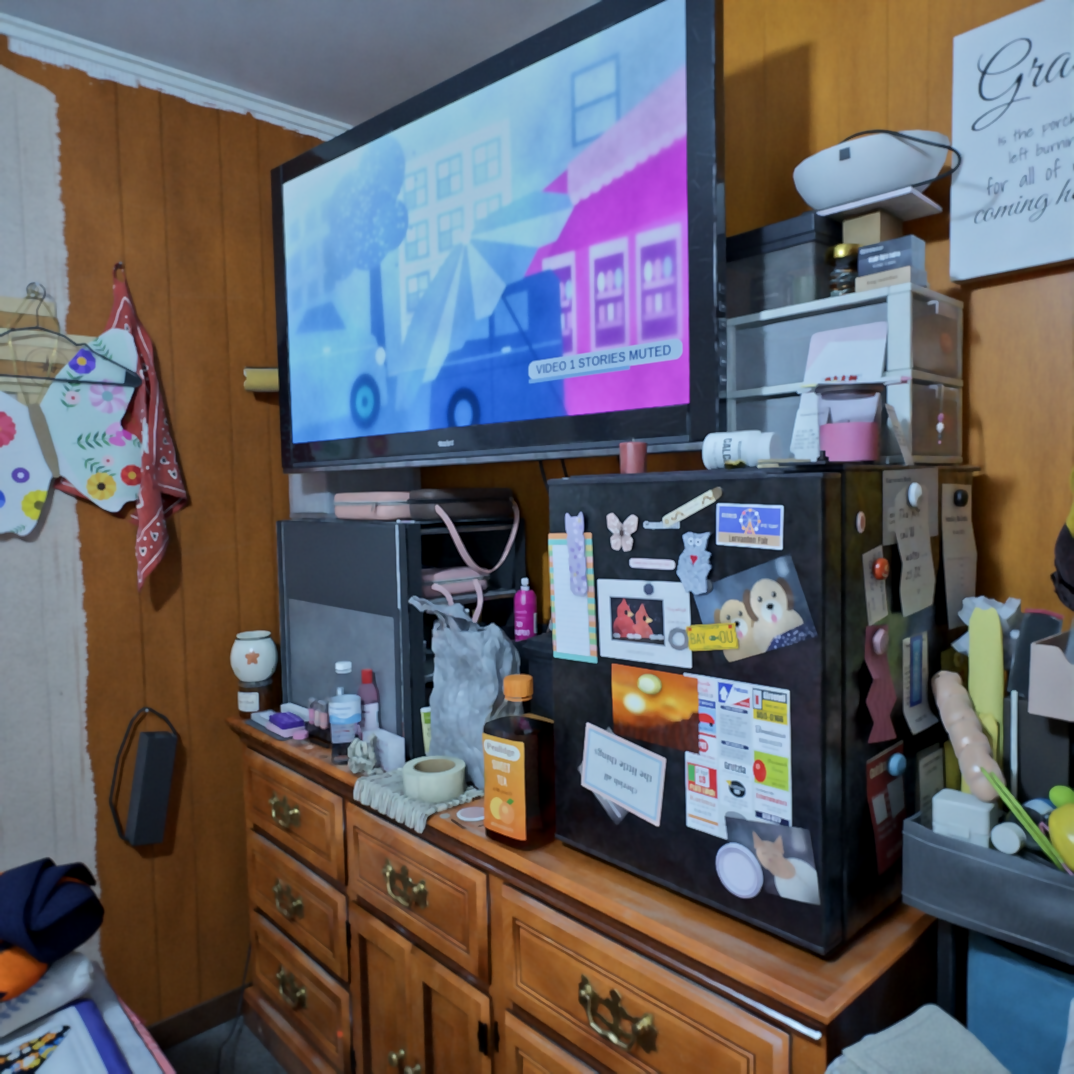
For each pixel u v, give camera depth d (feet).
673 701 3.485
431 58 6.291
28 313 5.772
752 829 3.222
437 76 6.564
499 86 4.589
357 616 7.353
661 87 3.912
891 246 3.653
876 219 3.907
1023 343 3.870
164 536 6.162
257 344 6.939
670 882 3.553
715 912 3.453
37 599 5.884
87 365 5.948
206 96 6.583
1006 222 3.772
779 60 4.726
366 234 5.433
